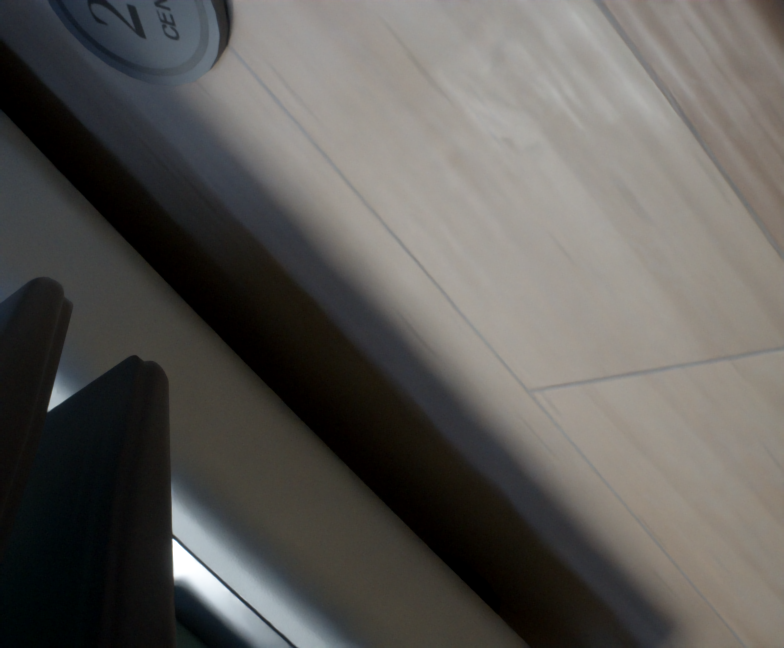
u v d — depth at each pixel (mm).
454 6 131
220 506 175
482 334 166
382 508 190
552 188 142
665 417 160
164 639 87
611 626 201
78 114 174
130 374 101
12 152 166
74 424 102
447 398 179
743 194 130
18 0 163
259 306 185
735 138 125
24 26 166
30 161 167
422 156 148
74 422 102
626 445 167
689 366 151
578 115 133
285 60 148
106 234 172
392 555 188
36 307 94
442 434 186
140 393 99
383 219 159
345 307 176
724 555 174
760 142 124
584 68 128
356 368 184
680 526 174
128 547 89
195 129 164
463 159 146
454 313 165
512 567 203
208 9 144
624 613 197
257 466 178
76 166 183
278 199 166
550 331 159
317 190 161
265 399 181
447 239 156
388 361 180
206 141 165
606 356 157
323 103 150
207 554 179
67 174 185
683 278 142
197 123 163
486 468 187
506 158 142
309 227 167
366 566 185
